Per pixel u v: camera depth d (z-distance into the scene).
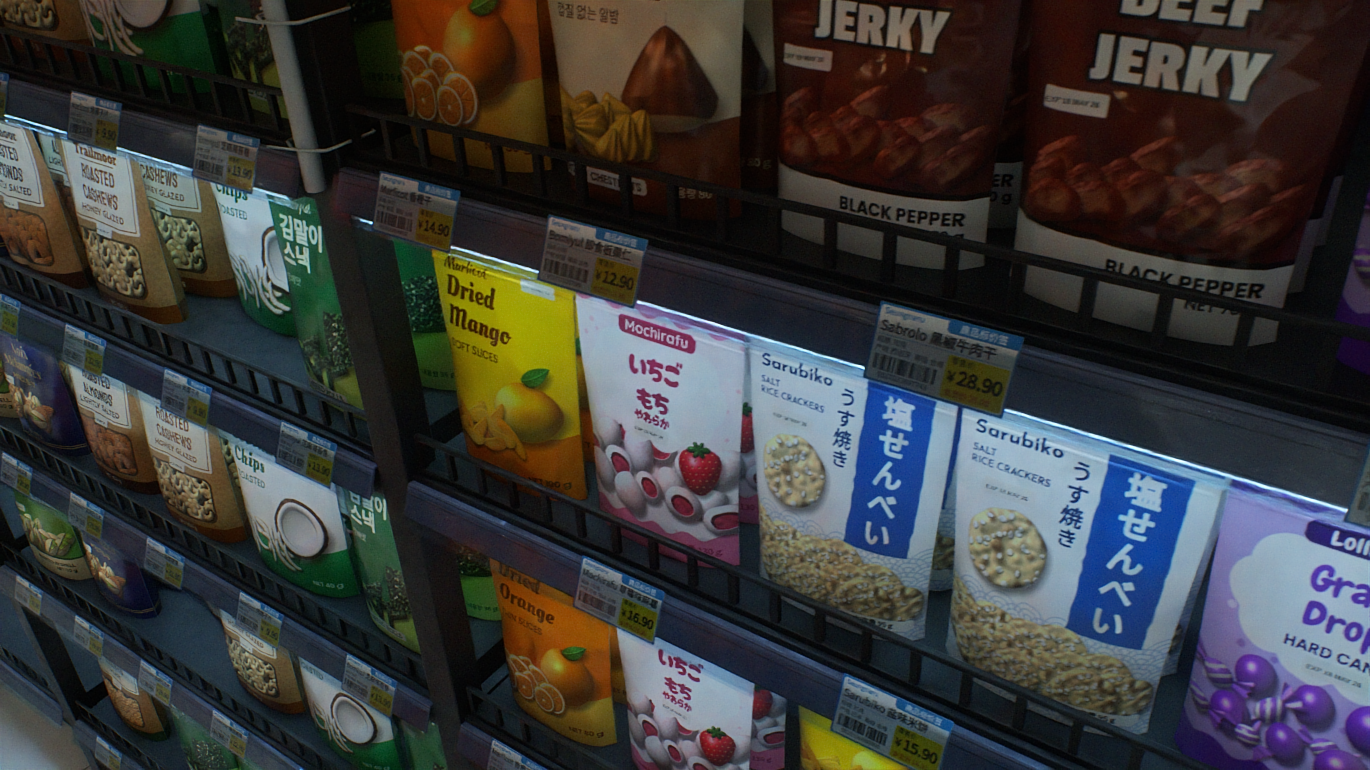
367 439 0.911
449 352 0.950
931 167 0.537
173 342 1.064
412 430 0.855
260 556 1.199
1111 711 0.618
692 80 0.588
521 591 0.951
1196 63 0.452
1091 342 0.494
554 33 0.636
